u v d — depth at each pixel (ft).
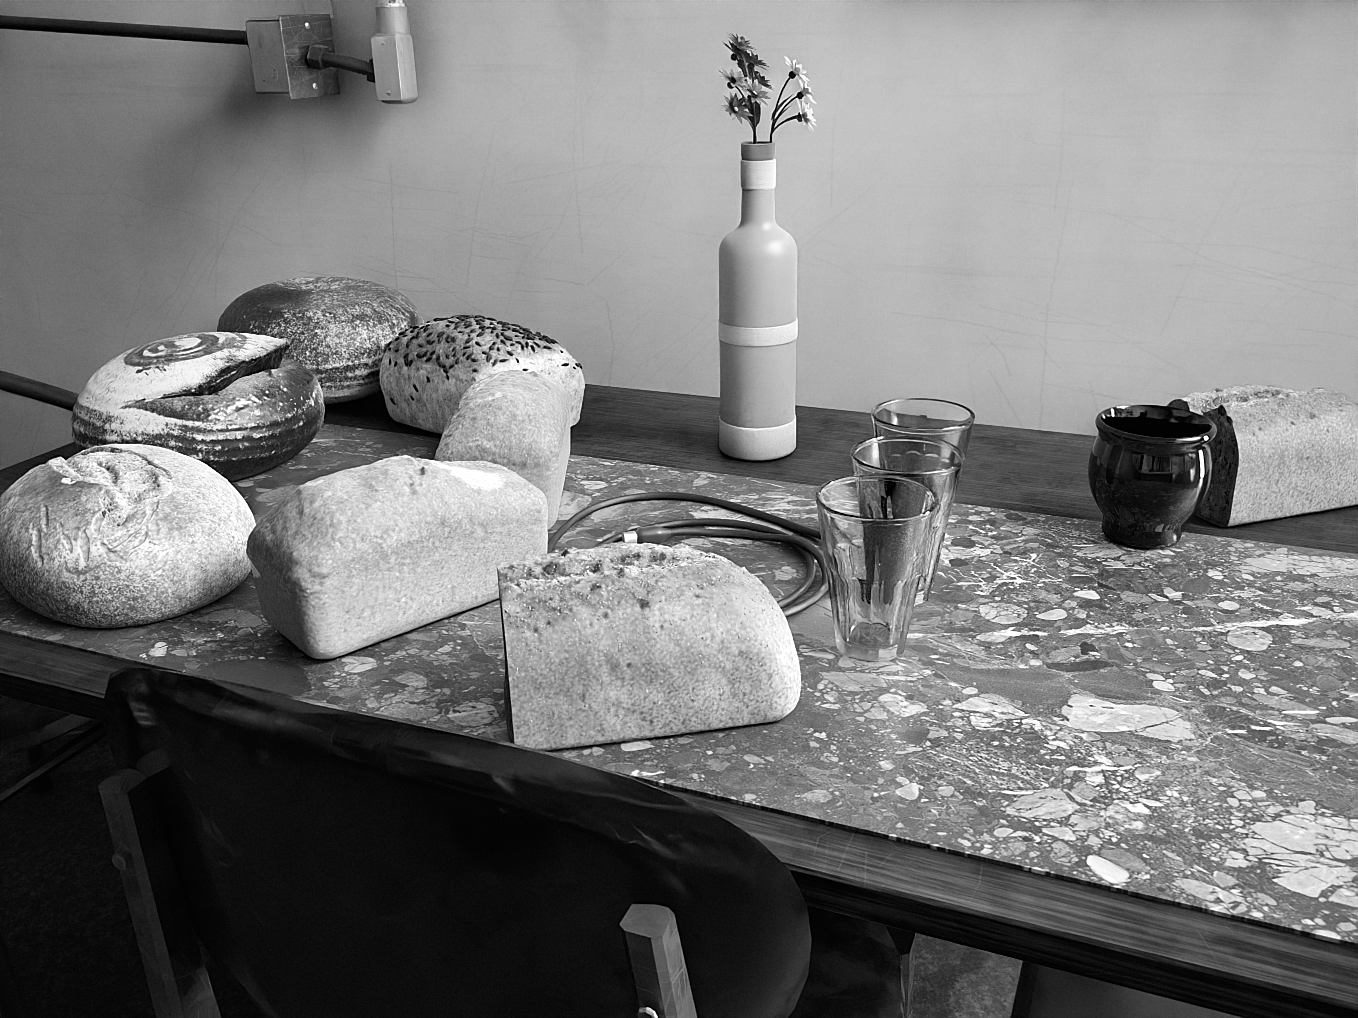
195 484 3.074
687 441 4.105
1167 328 4.031
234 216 5.386
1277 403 3.317
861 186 4.257
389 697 2.578
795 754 2.347
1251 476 3.273
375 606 2.722
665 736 2.416
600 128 4.560
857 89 4.143
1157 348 4.066
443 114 4.797
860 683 2.589
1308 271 3.807
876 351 4.453
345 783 1.743
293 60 4.616
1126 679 2.581
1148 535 3.167
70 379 6.174
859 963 3.031
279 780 1.801
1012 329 4.231
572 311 4.890
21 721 4.296
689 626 2.330
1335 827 2.105
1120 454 3.096
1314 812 2.145
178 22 5.130
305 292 4.536
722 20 4.237
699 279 4.624
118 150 5.509
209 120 5.251
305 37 4.660
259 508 3.599
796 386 4.627
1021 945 1.928
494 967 1.868
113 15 5.249
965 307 4.267
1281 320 3.888
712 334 4.686
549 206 4.761
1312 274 3.806
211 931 2.220
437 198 4.946
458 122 4.784
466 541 2.829
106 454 3.241
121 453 3.236
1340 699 2.488
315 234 5.249
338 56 4.644
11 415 6.450
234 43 4.759
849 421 4.266
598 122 4.554
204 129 5.279
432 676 2.656
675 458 3.950
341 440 4.167
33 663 2.768
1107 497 3.155
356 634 2.714
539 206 4.778
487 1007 1.916
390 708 2.537
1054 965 1.917
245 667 2.712
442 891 1.801
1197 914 1.924
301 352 4.250
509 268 4.933
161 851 2.155
